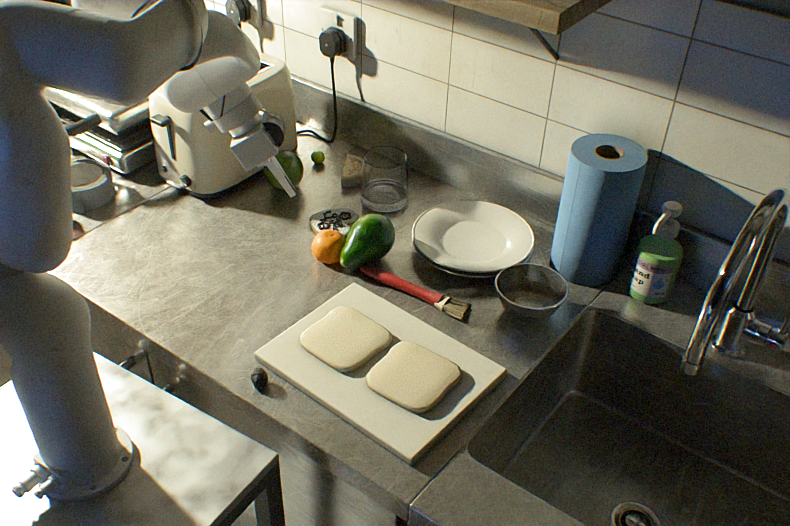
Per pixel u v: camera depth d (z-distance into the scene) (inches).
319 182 63.52
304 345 48.44
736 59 46.10
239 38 43.44
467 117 59.80
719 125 48.62
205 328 50.84
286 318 51.66
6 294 35.40
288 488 49.81
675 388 52.27
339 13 61.68
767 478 51.42
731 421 50.88
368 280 54.63
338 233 55.43
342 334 49.10
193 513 41.37
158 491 42.34
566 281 54.89
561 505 50.53
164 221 59.29
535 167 58.33
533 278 53.16
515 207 60.71
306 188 62.85
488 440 47.40
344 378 46.96
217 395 48.35
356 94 65.44
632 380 54.15
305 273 55.07
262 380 46.71
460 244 56.81
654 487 51.66
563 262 54.36
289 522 52.26
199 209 60.50
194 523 40.93
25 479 41.09
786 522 49.87
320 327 49.53
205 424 45.77
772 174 48.17
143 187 62.58
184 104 45.91
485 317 52.04
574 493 51.22
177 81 45.35
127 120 60.70
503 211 58.98
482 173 60.99
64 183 33.59
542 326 51.49
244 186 62.92
